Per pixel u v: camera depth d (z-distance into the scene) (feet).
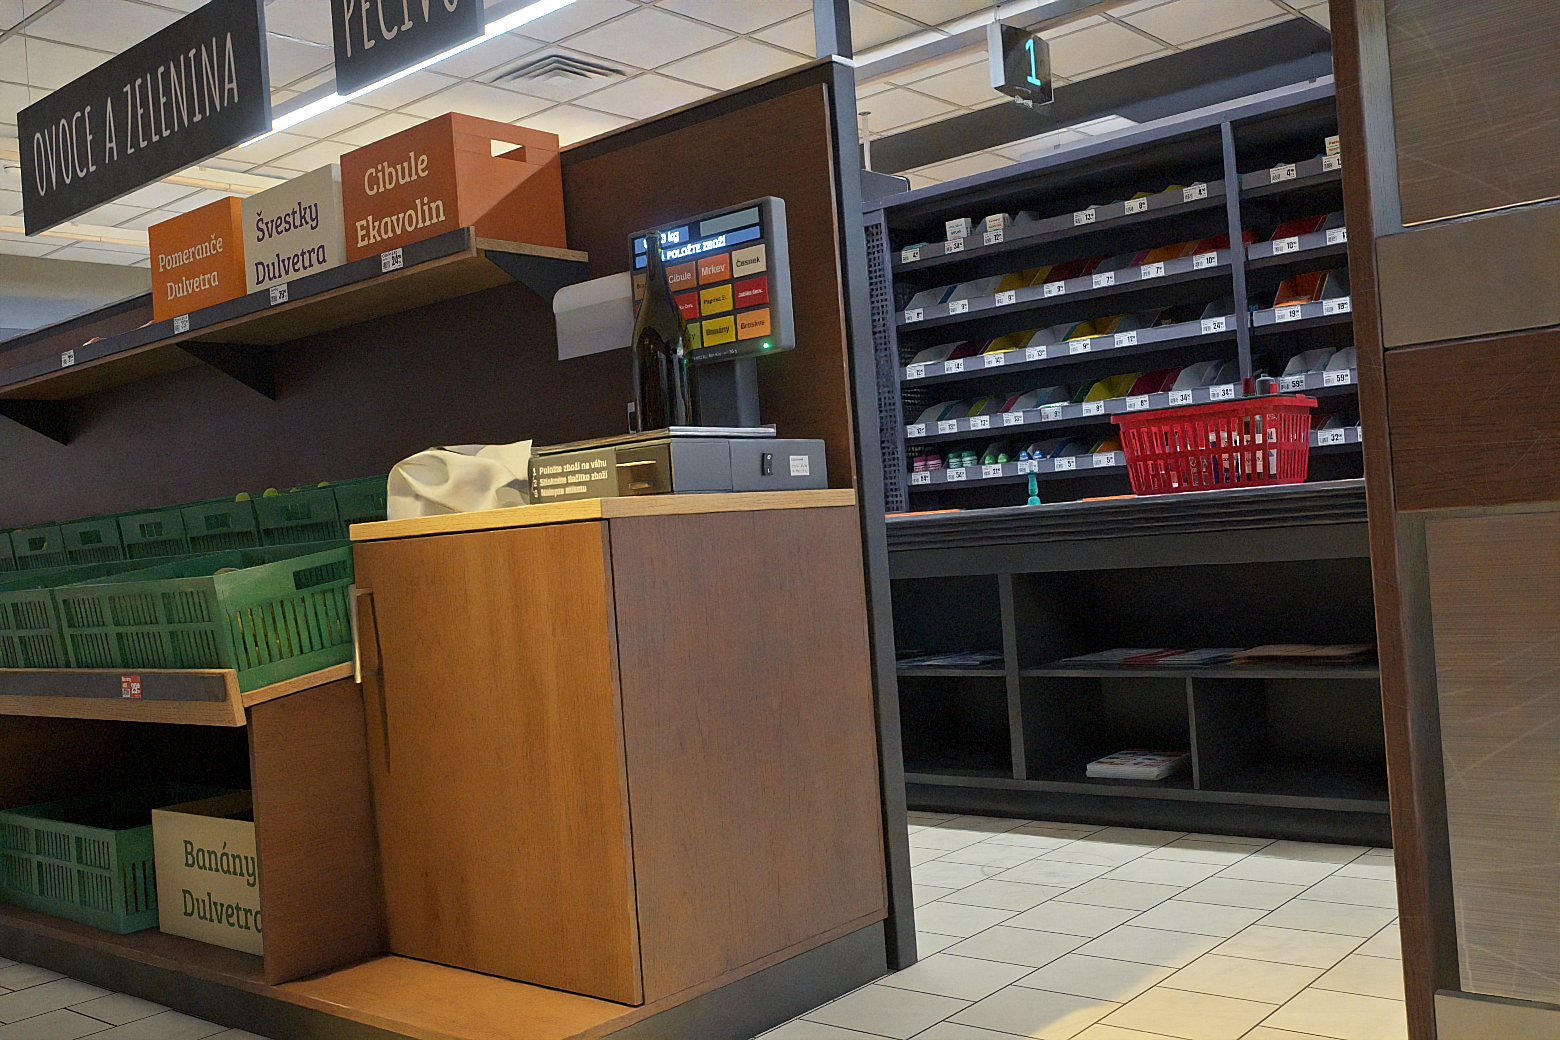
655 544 7.384
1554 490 2.419
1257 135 13.588
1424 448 2.549
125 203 28.127
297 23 19.561
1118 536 12.084
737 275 8.497
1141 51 23.408
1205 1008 7.652
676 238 8.812
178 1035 8.474
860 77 22.349
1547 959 2.462
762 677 7.946
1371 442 2.606
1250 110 13.260
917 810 13.518
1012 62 19.737
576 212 10.119
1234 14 21.966
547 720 7.430
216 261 11.488
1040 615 13.173
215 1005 8.669
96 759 11.321
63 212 15.637
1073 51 23.155
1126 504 12.013
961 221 15.638
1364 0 2.631
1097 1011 7.728
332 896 8.259
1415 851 2.587
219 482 13.359
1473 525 2.508
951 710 14.976
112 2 18.401
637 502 7.287
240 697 7.908
